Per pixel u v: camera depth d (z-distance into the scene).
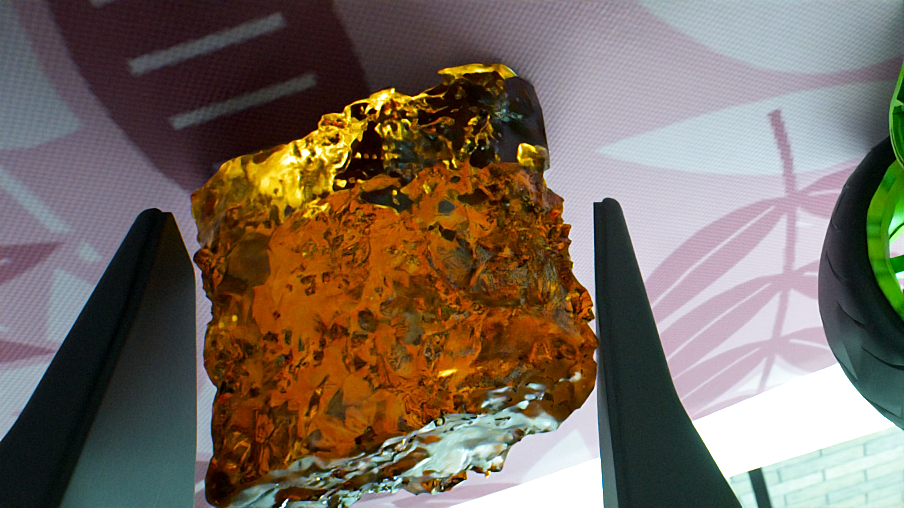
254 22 0.117
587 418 0.225
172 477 0.126
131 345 0.115
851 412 0.271
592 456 0.243
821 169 0.173
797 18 0.142
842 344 0.155
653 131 0.153
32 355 0.155
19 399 0.163
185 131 0.128
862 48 0.151
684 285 0.191
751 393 0.239
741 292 0.199
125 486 0.115
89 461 0.107
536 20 0.129
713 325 0.207
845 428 0.280
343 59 0.125
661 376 0.117
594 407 0.222
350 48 0.124
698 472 0.110
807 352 0.229
